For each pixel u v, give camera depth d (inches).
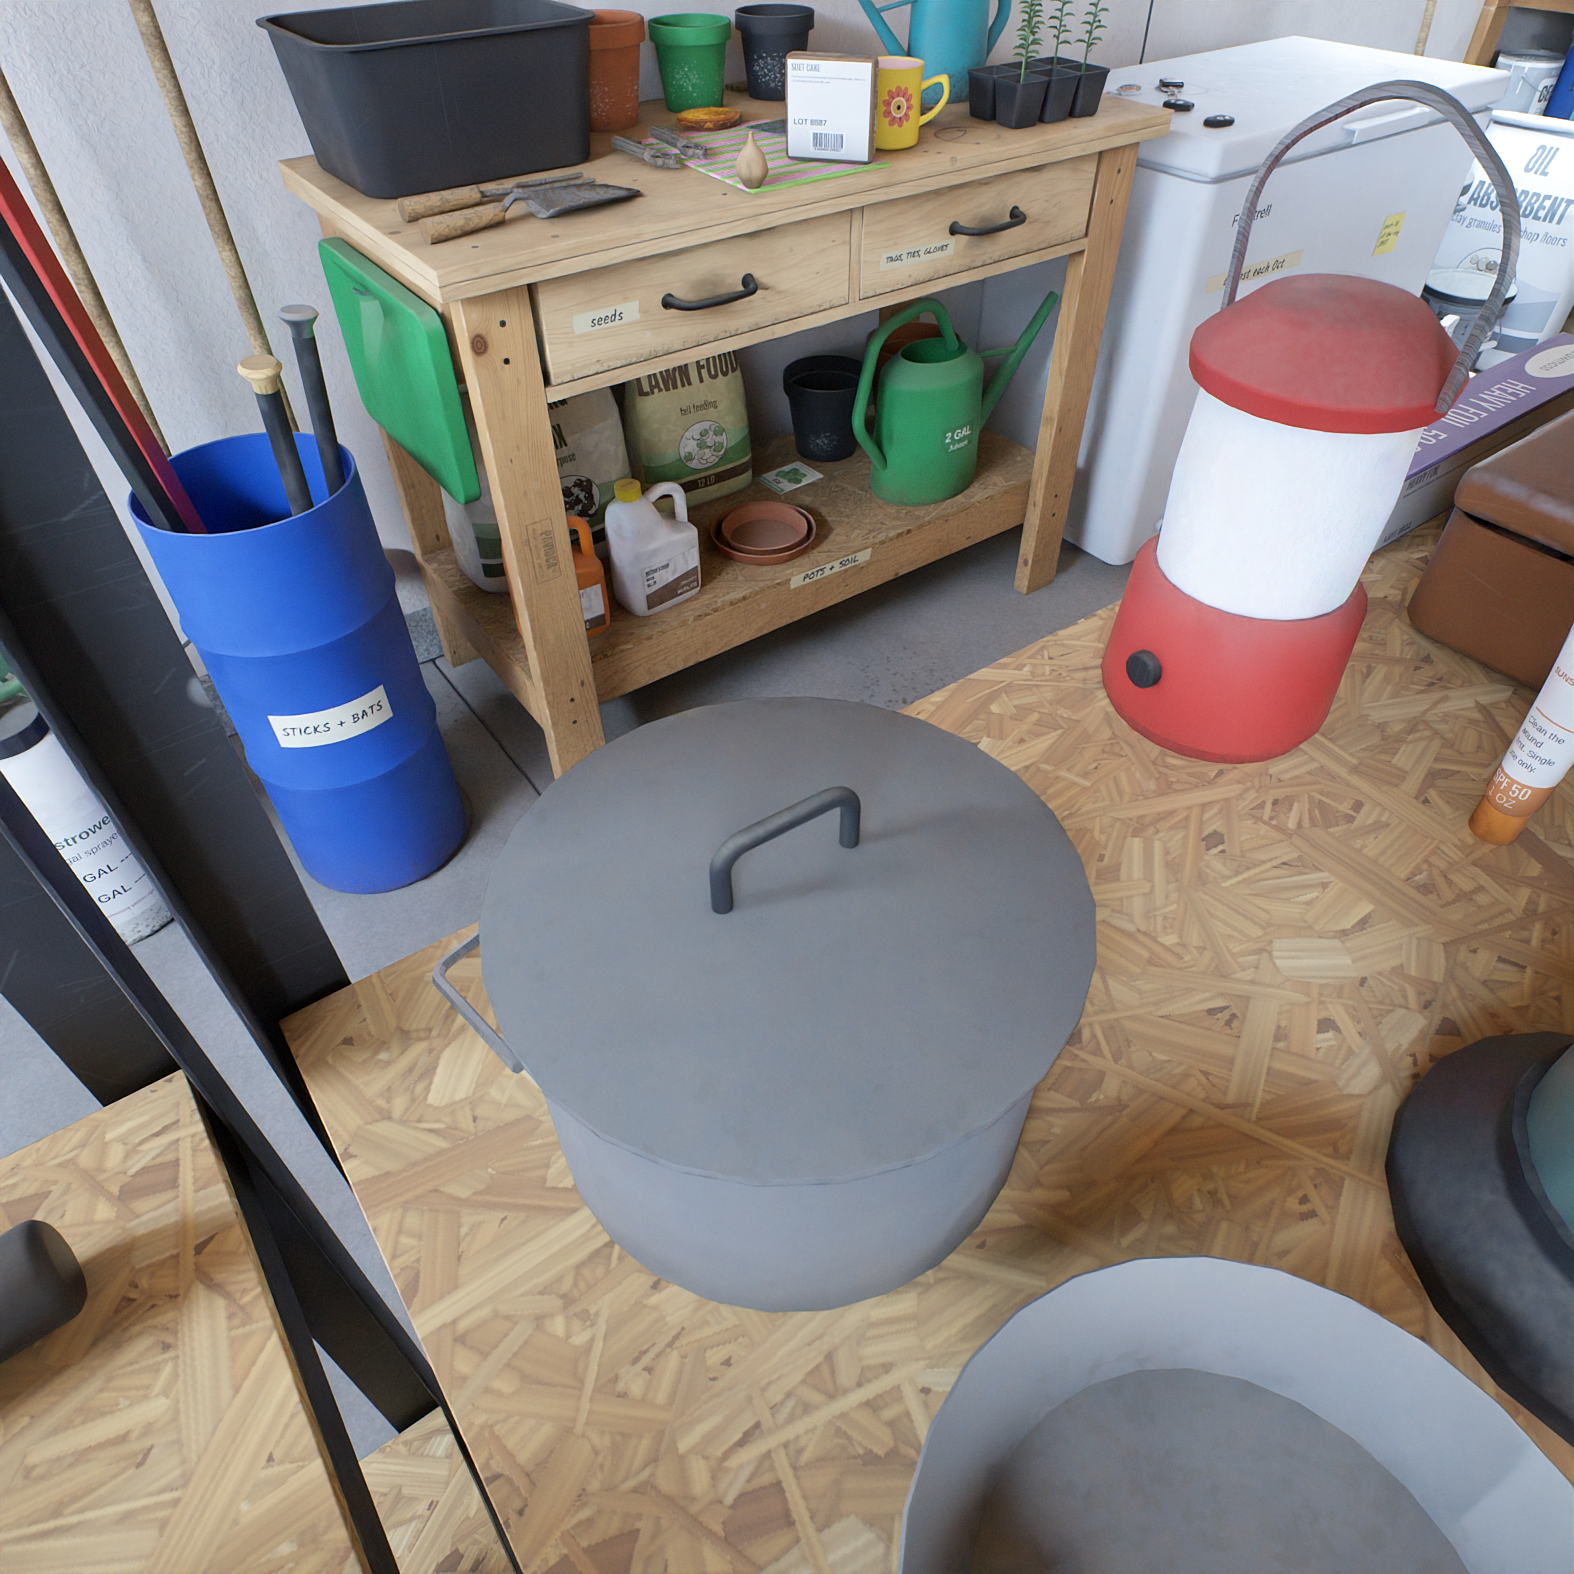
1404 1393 11.32
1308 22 102.75
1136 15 89.93
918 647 85.36
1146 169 73.76
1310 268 83.09
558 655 64.04
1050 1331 11.66
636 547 67.17
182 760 12.82
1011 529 98.44
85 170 55.13
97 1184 14.02
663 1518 11.31
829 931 11.38
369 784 60.66
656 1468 11.64
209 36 55.04
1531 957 16.55
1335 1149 14.28
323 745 57.74
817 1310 12.60
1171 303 76.54
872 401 96.91
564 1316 12.79
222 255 56.48
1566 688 16.34
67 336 42.37
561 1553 11.09
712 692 81.35
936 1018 10.68
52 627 11.12
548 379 54.17
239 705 56.22
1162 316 77.50
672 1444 11.81
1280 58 88.36
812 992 10.82
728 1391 12.19
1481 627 20.92
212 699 75.63
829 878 11.93
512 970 11.30
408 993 16.18
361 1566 11.04
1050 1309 11.59
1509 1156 12.73
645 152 58.16
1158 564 19.10
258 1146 16.27
